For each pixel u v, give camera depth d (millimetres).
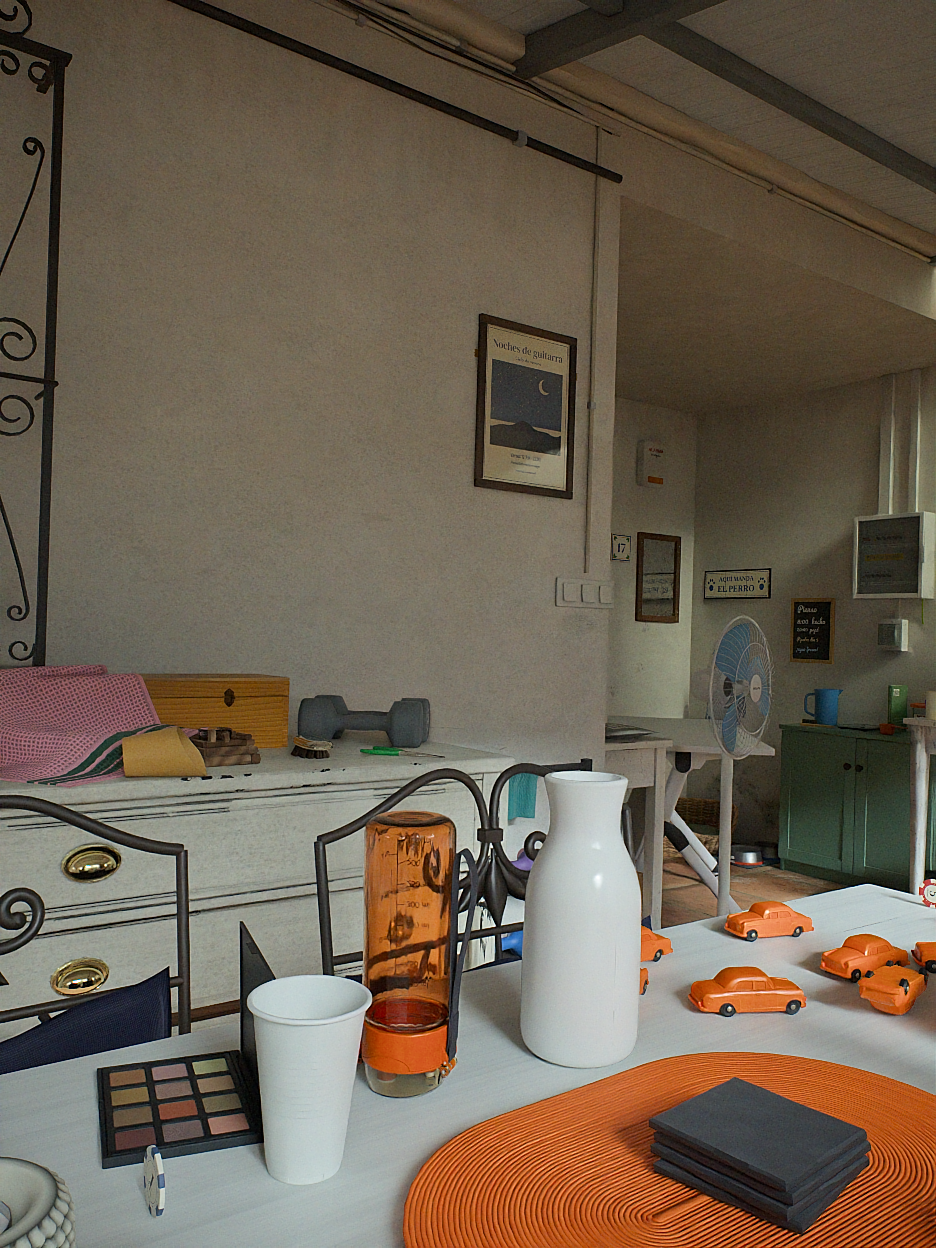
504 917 2720
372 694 2464
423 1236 559
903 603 4736
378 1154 668
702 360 4671
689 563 5793
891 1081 776
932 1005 976
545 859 831
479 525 2654
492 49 2632
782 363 4681
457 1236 560
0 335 1953
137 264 2110
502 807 1894
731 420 5609
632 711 5529
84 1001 919
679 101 2938
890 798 4392
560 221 2810
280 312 2306
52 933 1452
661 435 5641
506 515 2708
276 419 2303
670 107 2978
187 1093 735
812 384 5046
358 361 2429
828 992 1004
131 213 2101
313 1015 687
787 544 5280
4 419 1819
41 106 1993
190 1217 591
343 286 2403
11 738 1544
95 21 2053
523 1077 791
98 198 2061
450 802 1822
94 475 2062
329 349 2382
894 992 909
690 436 5785
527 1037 828
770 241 3367
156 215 2132
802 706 5176
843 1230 576
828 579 5071
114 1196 610
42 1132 684
